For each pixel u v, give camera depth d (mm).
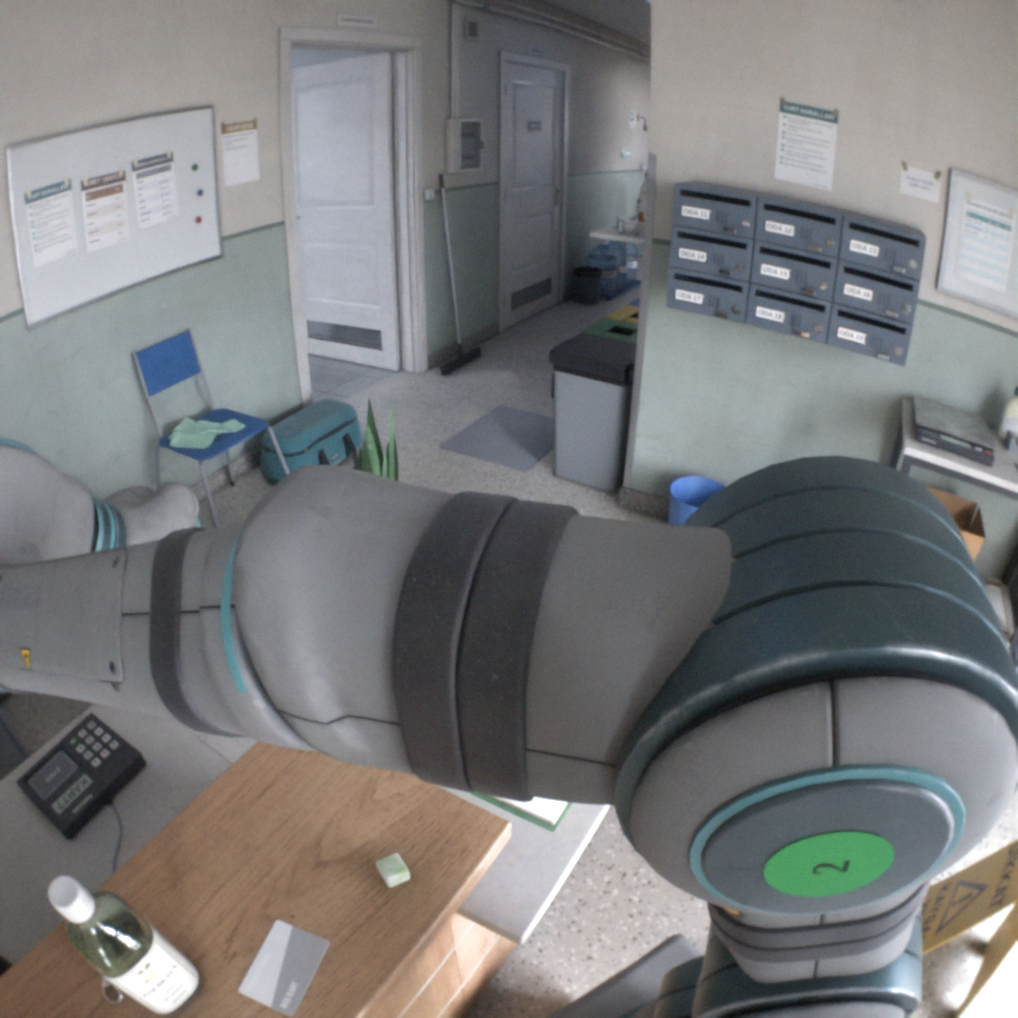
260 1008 407
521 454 3345
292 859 544
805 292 1876
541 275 5351
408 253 3873
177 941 449
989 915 848
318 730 163
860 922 156
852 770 103
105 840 759
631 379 2749
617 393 2782
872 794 103
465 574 149
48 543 336
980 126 1461
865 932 158
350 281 4160
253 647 156
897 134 1656
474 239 4361
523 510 167
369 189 3745
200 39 2058
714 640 128
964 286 1770
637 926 1363
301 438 2966
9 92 1450
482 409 3814
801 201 1907
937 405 1918
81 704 1876
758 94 1846
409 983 728
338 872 537
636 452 2808
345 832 576
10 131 1536
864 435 2242
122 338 2348
